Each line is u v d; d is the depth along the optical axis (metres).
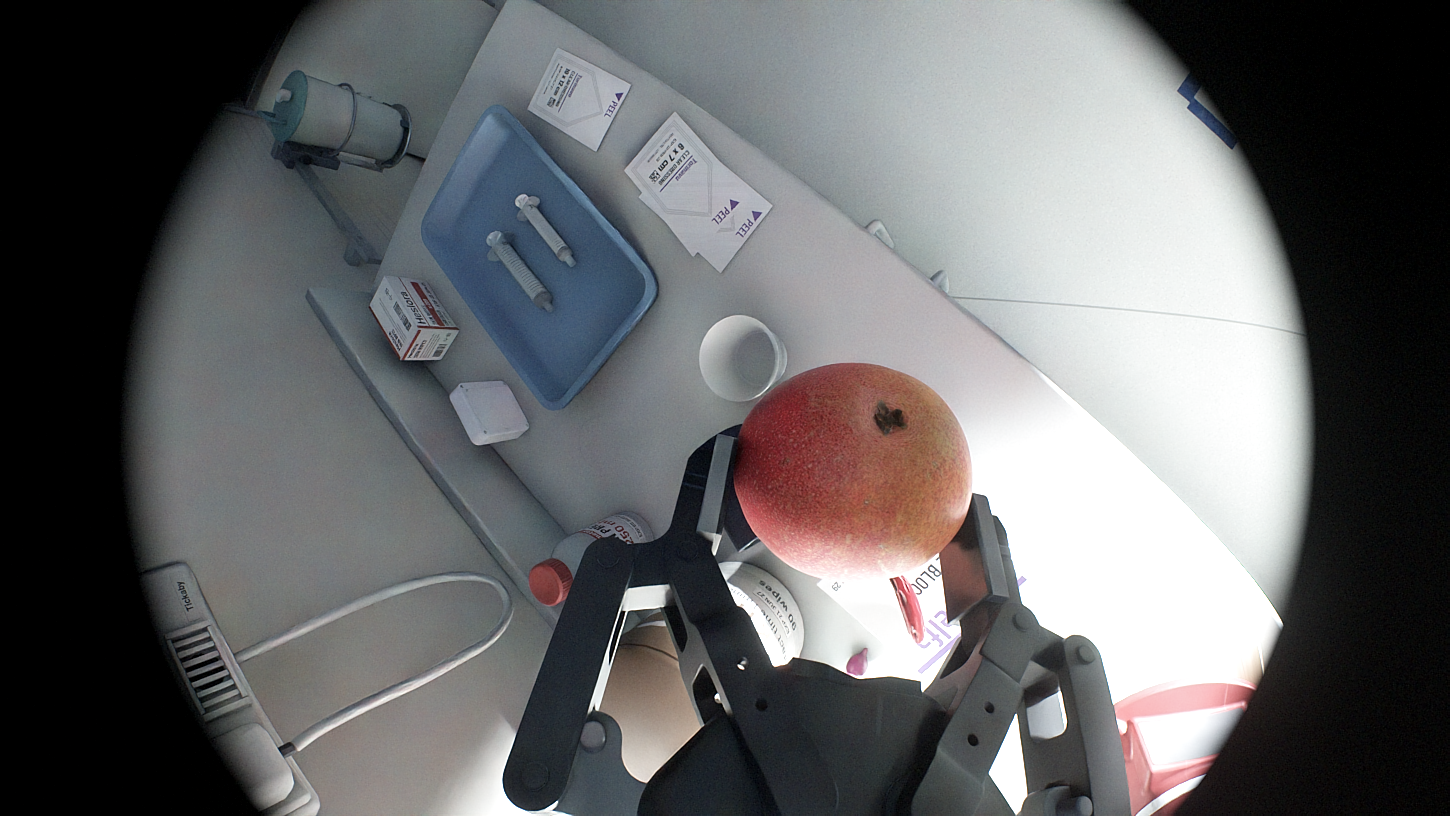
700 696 0.126
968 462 0.141
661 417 0.527
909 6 1.130
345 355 0.605
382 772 0.326
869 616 0.390
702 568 0.124
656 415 0.529
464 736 0.382
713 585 0.121
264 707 0.304
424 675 0.330
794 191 0.440
